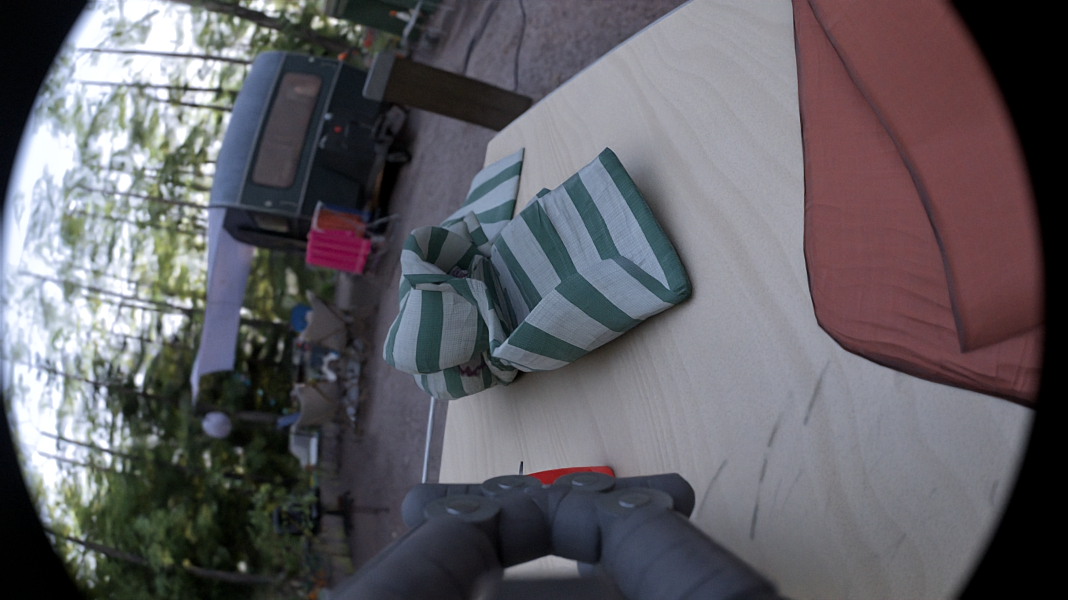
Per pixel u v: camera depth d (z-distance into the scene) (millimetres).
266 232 6307
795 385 149
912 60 93
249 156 4622
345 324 5053
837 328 135
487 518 111
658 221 235
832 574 114
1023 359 69
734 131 192
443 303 281
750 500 156
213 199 4577
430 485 140
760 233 175
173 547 9334
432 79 2002
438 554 91
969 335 88
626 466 226
